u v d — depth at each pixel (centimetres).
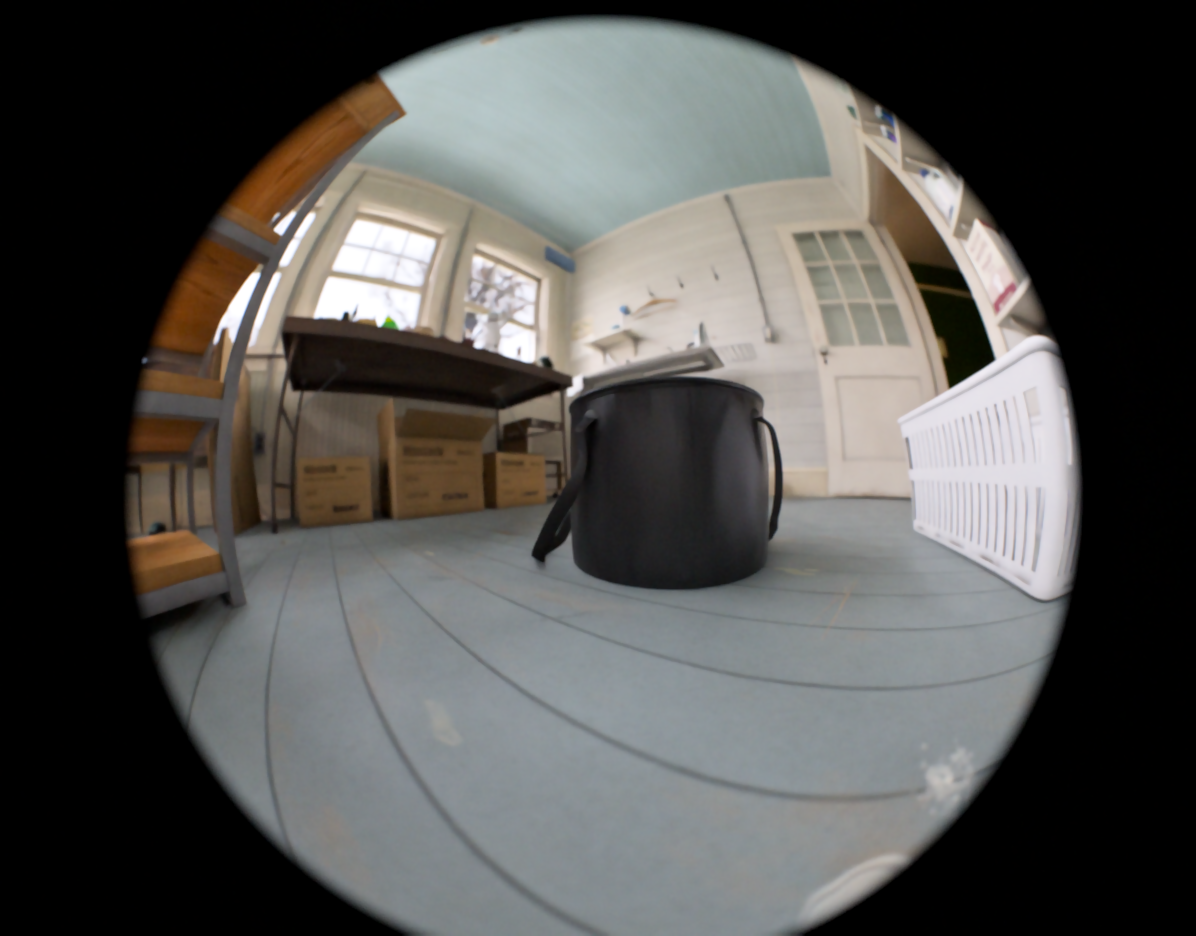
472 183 134.4
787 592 26.5
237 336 10.3
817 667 13.6
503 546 55.0
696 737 10.5
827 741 7.7
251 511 61.4
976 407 14.4
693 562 30.4
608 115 79.4
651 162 128.9
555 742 10.7
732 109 54.4
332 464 76.5
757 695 12.7
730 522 30.7
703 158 115.6
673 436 30.1
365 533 64.9
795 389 156.6
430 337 94.9
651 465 30.9
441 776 7.4
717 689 14.0
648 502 31.2
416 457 100.3
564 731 11.5
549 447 203.8
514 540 61.0
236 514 44.5
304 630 15.1
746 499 31.3
